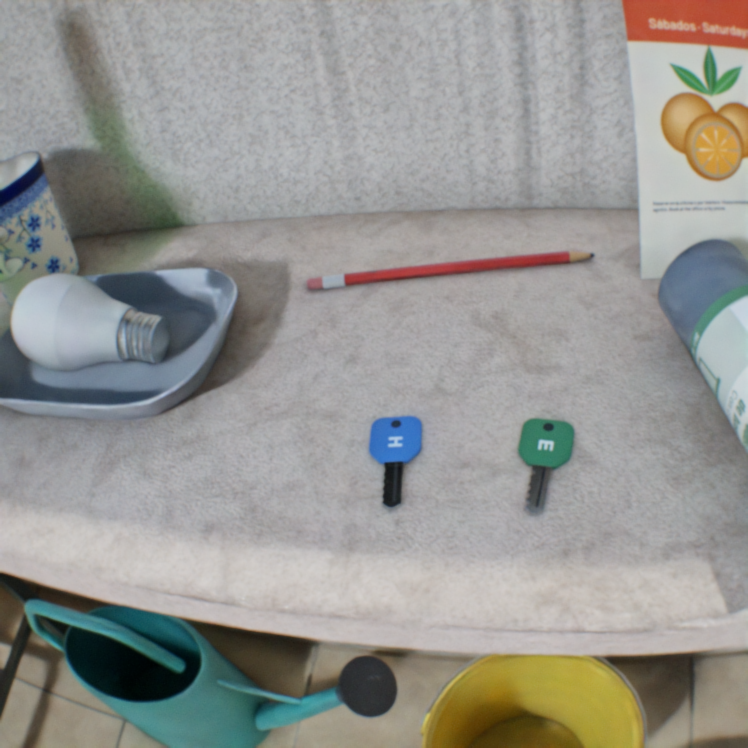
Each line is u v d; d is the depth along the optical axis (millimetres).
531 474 271
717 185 329
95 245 491
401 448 290
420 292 376
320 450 299
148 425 327
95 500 294
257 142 431
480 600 232
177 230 482
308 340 359
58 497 298
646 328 326
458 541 253
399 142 416
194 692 771
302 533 266
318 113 409
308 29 367
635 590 223
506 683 828
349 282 386
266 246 441
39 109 427
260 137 428
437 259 398
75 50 389
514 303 356
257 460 300
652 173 332
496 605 230
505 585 235
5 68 401
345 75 387
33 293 332
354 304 377
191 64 393
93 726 969
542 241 398
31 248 408
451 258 397
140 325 340
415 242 416
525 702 881
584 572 233
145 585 258
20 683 1035
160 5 362
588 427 285
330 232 441
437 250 406
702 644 220
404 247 413
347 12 356
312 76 390
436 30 356
